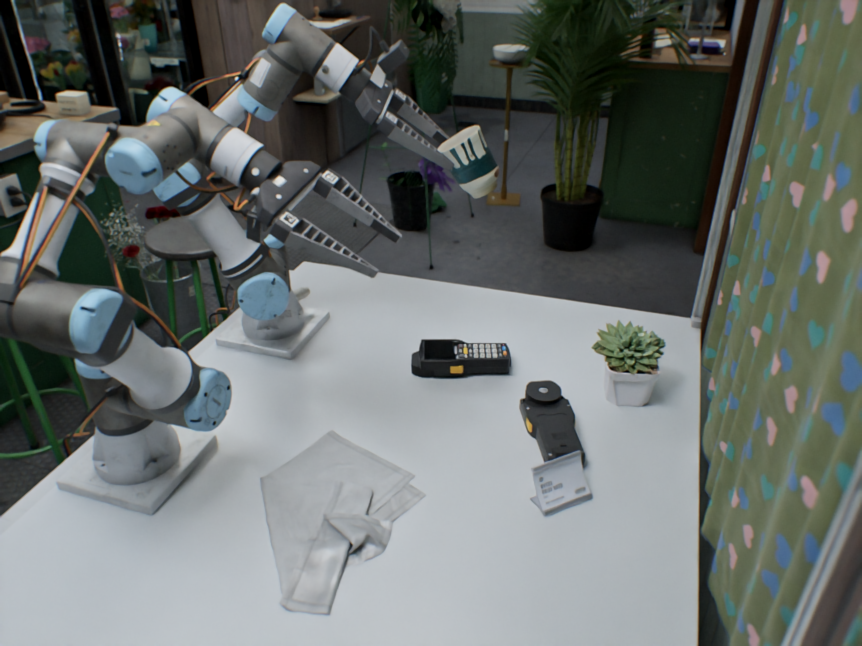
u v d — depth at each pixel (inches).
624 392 47.79
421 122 45.58
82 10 164.75
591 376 51.57
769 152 40.20
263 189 34.09
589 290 127.11
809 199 27.81
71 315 28.99
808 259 25.84
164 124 32.75
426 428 46.70
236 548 38.16
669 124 141.42
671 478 42.36
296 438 45.99
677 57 129.69
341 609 34.77
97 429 41.06
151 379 34.63
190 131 33.63
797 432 26.23
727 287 48.33
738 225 46.27
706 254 54.65
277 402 49.36
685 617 34.13
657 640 33.09
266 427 47.00
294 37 40.67
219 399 38.83
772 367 28.72
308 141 177.94
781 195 34.36
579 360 53.39
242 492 41.81
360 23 165.70
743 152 72.21
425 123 45.59
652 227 151.29
